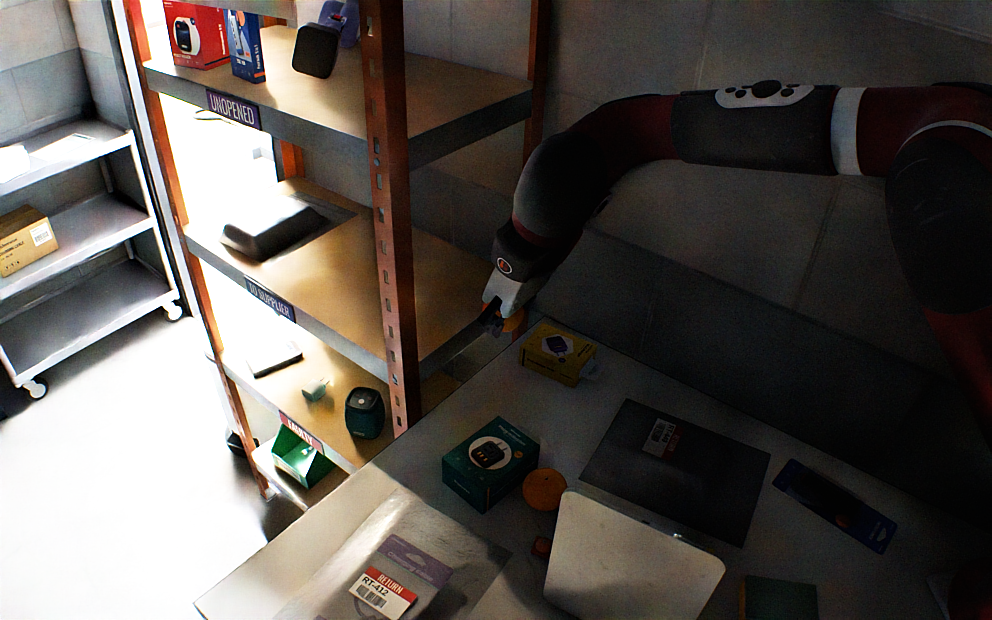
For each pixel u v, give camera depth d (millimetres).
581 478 939
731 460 957
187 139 4250
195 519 1851
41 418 2142
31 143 2124
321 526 862
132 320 2413
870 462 926
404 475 939
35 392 2179
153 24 7296
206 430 2147
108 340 2514
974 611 691
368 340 1064
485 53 1045
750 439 999
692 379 1093
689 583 602
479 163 1177
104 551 1730
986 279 371
